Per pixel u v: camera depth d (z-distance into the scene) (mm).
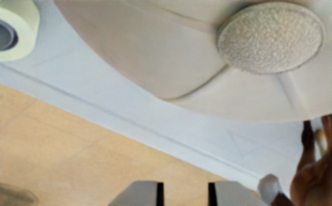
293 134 469
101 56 197
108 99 435
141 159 2100
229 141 482
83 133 1956
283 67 163
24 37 347
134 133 477
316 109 198
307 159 367
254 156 503
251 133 470
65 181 2280
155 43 168
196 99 195
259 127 461
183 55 169
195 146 491
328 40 160
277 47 154
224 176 538
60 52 389
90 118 459
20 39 348
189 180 2231
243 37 154
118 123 464
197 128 466
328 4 148
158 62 176
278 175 532
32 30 341
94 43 187
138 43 171
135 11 159
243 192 155
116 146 2024
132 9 158
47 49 387
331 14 151
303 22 150
